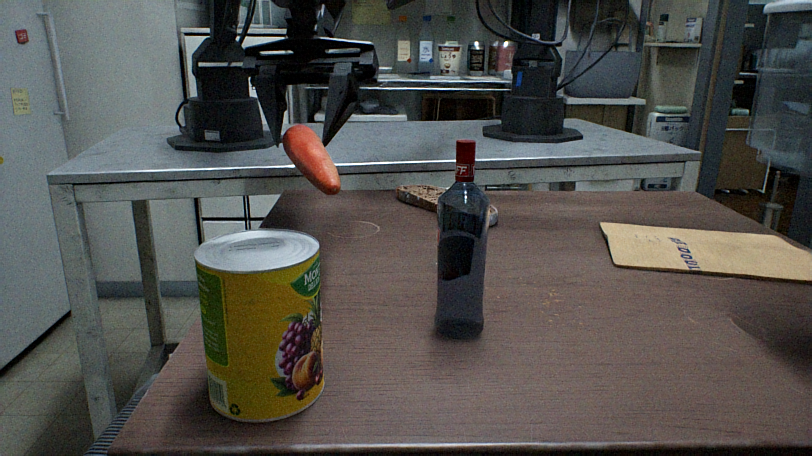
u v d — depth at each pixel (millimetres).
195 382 395
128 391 1564
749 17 4292
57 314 1847
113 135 1153
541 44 1141
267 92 620
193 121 1037
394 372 410
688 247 641
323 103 1958
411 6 2213
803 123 3641
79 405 1502
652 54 4144
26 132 1686
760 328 480
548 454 339
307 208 800
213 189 890
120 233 2058
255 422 355
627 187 2222
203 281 338
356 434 346
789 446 344
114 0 1823
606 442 342
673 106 3579
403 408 370
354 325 476
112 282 2108
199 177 878
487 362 424
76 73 1887
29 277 1702
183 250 2085
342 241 672
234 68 1054
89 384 938
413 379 402
